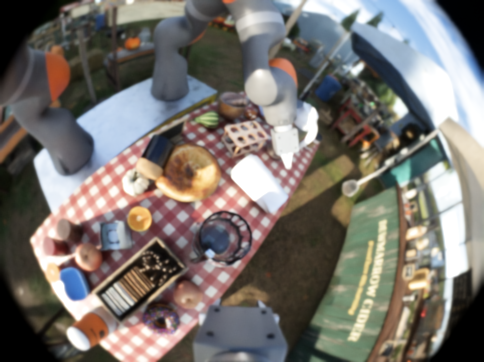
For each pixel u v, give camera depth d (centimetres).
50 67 10.5
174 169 47.0
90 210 33.3
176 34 43.6
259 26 26.5
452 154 75.2
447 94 78.3
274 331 9.0
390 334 39.0
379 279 87.9
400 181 277.7
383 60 328.4
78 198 32.5
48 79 11.7
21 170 54.9
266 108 41.8
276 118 42.0
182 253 40.0
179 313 30.8
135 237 36.7
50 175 32.4
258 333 8.8
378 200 166.3
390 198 145.5
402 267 74.2
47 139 22.7
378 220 144.0
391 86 383.4
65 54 143.8
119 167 43.3
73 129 32.9
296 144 47.6
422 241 74.1
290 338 97.9
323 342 75.2
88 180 36.5
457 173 74.2
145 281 27.4
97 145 47.9
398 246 93.3
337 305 104.3
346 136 288.4
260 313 12.5
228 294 108.7
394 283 70.1
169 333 23.7
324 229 176.4
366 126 260.1
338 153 274.7
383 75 377.9
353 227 179.8
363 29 128.1
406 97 358.7
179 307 31.8
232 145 61.7
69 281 19.4
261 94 35.7
